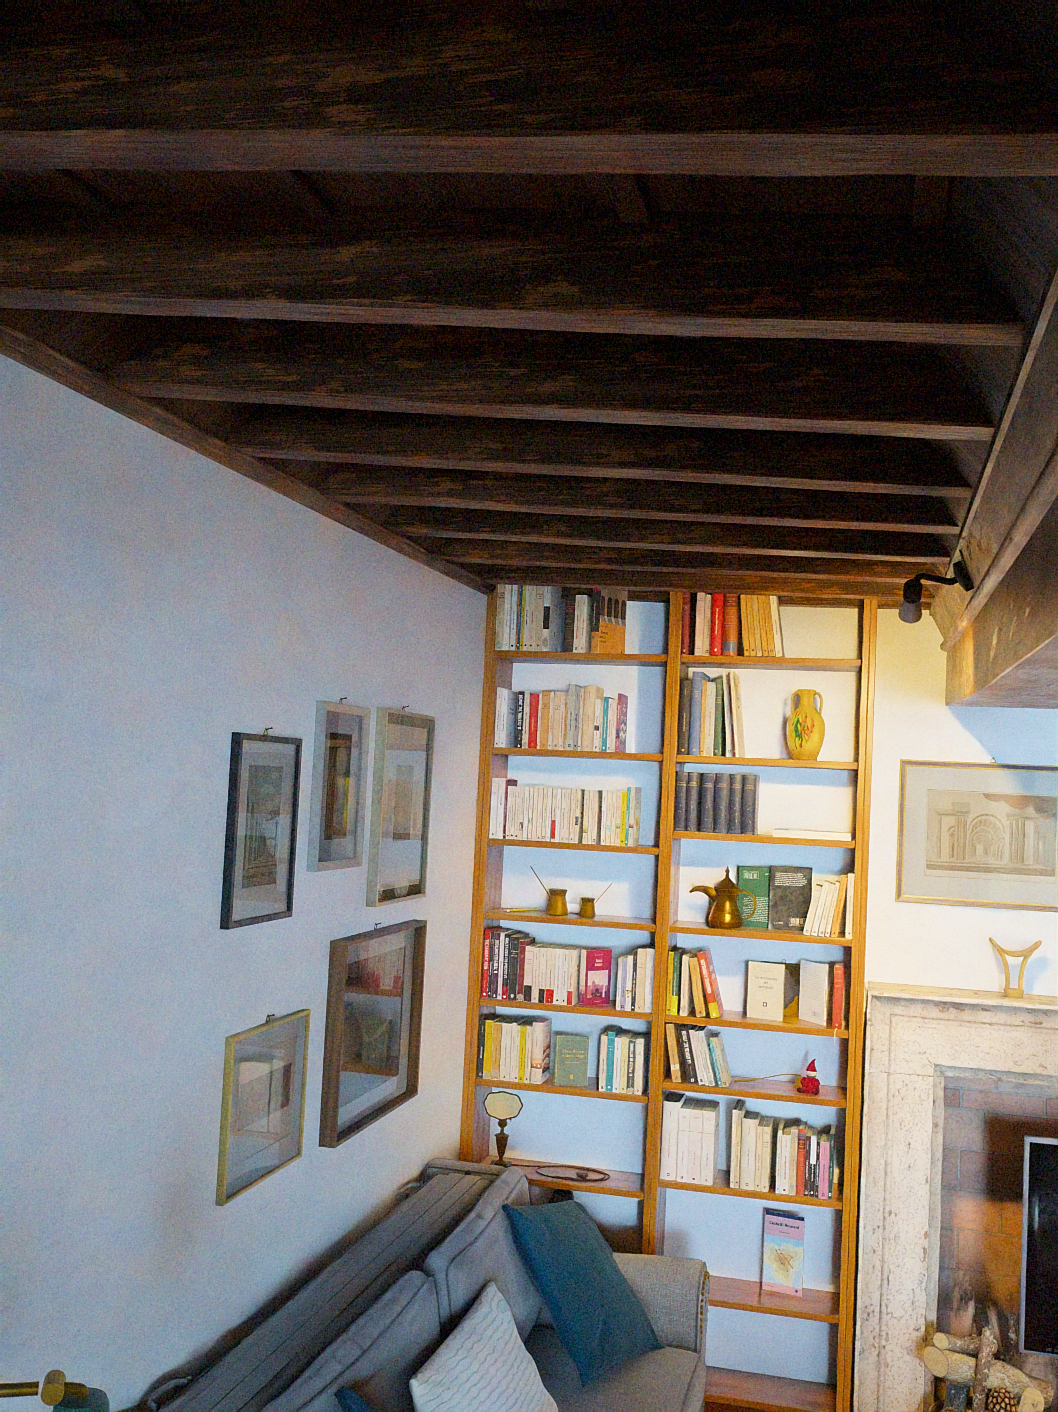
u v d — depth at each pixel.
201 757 2.553
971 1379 3.741
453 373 2.018
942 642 4.031
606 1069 4.189
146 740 2.358
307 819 3.041
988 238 1.351
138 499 2.307
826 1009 4.225
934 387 1.852
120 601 2.263
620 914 4.401
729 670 4.367
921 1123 3.973
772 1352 4.196
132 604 2.300
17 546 1.989
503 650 4.338
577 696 4.288
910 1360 3.938
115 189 1.655
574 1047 4.250
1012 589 2.089
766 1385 4.114
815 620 4.312
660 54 1.085
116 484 2.239
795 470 2.307
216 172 1.567
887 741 4.233
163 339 2.141
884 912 4.202
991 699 3.202
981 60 1.021
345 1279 2.956
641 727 4.425
